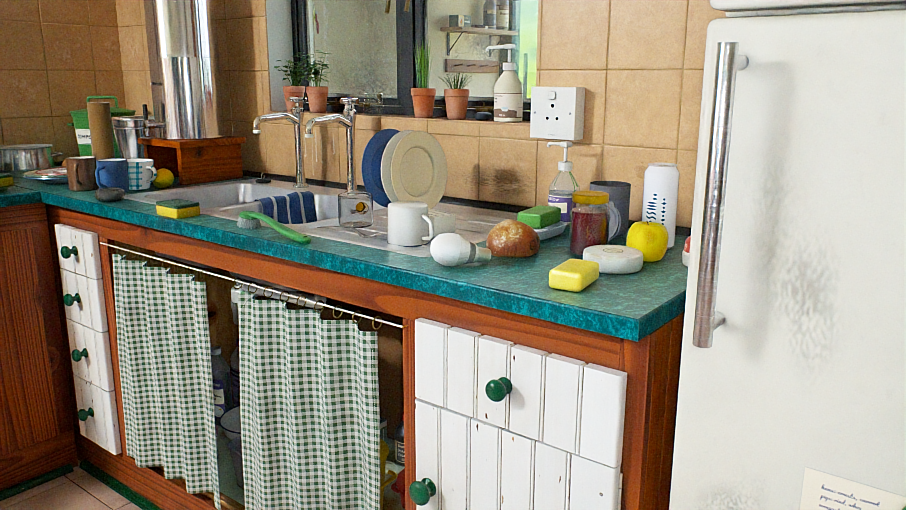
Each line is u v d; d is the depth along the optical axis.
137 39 2.738
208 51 2.239
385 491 1.951
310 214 2.057
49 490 2.201
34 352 2.181
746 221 0.836
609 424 1.087
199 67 2.222
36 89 2.607
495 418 1.222
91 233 2.013
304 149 2.271
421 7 2.036
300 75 2.289
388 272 1.292
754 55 0.799
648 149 1.584
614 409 1.077
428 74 1.967
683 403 0.925
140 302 1.924
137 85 2.794
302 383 1.541
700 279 0.820
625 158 1.621
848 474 0.817
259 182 2.271
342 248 1.422
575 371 1.107
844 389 0.804
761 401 0.863
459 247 1.260
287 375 1.548
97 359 2.110
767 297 0.837
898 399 0.772
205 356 1.742
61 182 2.238
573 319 1.073
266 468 1.658
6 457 2.159
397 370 2.171
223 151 2.329
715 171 0.787
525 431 1.187
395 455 2.093
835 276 0.789
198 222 1.668
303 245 1.446
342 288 1.432
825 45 0.755
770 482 0.874
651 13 1.527
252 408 1.678
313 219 2.063
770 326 0.841
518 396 1.183
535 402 1.164
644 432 1.081
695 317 0.834
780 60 0.784
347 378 1.473
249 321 1.646
